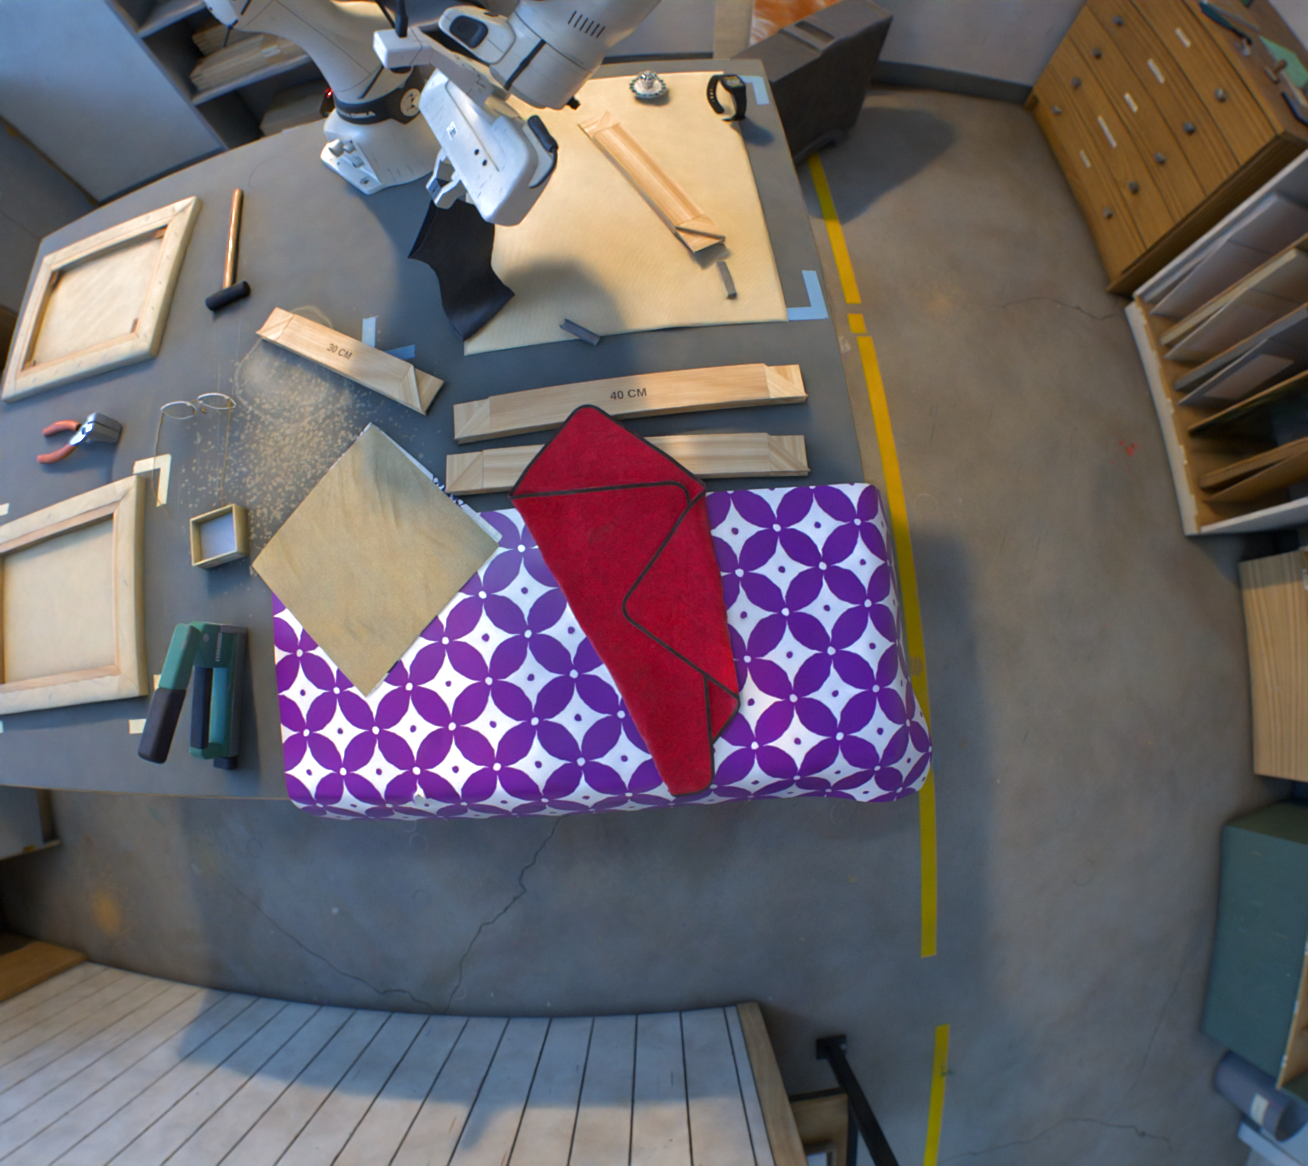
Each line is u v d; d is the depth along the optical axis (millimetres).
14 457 654
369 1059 1188
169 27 984
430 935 1453
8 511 646
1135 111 1149
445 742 603
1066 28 1264
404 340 646
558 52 342
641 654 602
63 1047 953
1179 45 882
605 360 638
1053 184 1626
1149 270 1414
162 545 632
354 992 1439
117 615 607
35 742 614
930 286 1587
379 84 513
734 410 630
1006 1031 1389
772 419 629
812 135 1508
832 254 1600
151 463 642
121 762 609
